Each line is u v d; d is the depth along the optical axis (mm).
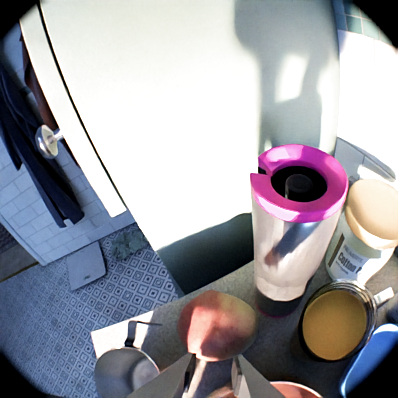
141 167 205
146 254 1377
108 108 162
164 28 138
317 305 156
